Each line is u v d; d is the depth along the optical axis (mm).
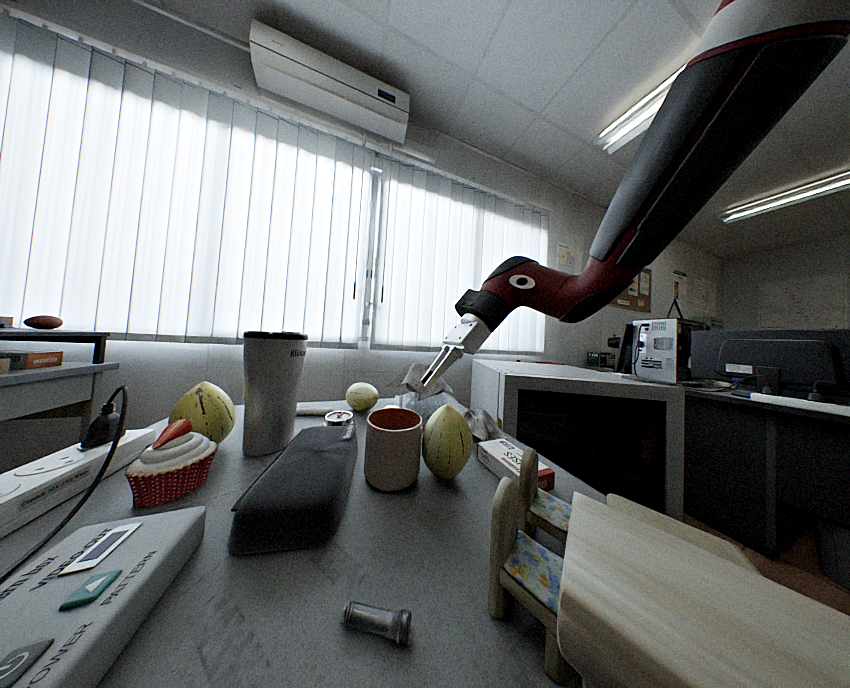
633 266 262
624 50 1133
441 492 245
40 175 883
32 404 666
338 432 304
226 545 171
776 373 899
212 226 1087
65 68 913
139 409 1035
